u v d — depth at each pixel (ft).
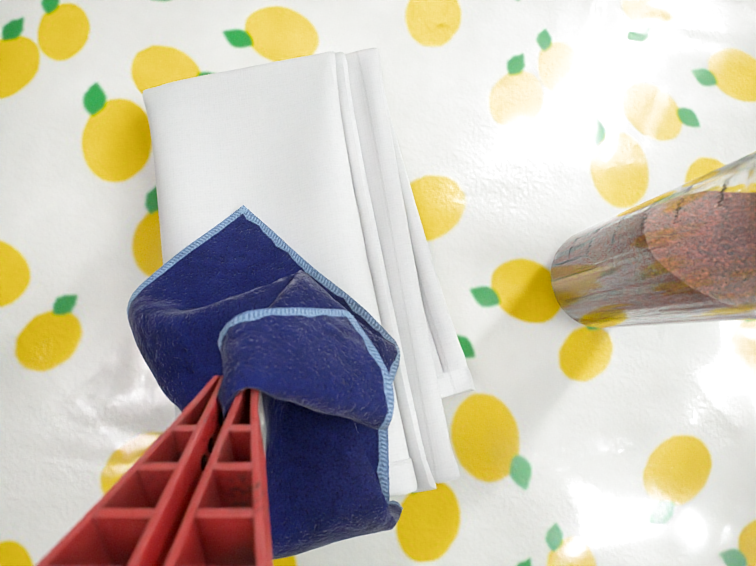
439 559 0.867
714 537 0.919
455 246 0.940
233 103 0.838
